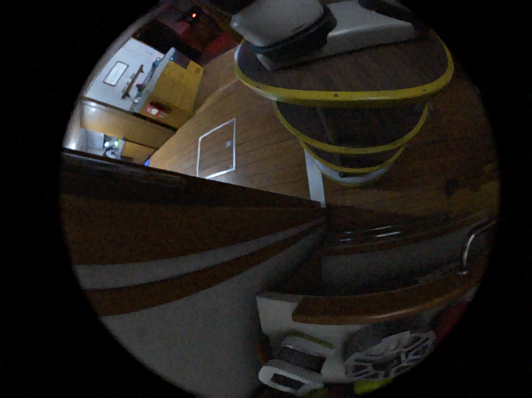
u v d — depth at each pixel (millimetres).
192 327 107
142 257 85
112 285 52
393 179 843
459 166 565
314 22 122
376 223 868
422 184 737
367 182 776
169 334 78
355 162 571
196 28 2001
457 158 576
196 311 122
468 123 468
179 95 1680
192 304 122
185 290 119
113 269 59
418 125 283
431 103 678
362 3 97
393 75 137
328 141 400
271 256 292
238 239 208
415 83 121
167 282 104
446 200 624
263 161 1296
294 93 205
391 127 322
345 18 125
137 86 1279
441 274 229
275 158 1248
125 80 1068
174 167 2045
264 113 1359
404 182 804
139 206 94
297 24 124
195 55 2932
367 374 64
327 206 1029
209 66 2173
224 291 171
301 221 474
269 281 274
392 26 91
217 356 110
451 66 71
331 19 118
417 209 741
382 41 129
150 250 95
